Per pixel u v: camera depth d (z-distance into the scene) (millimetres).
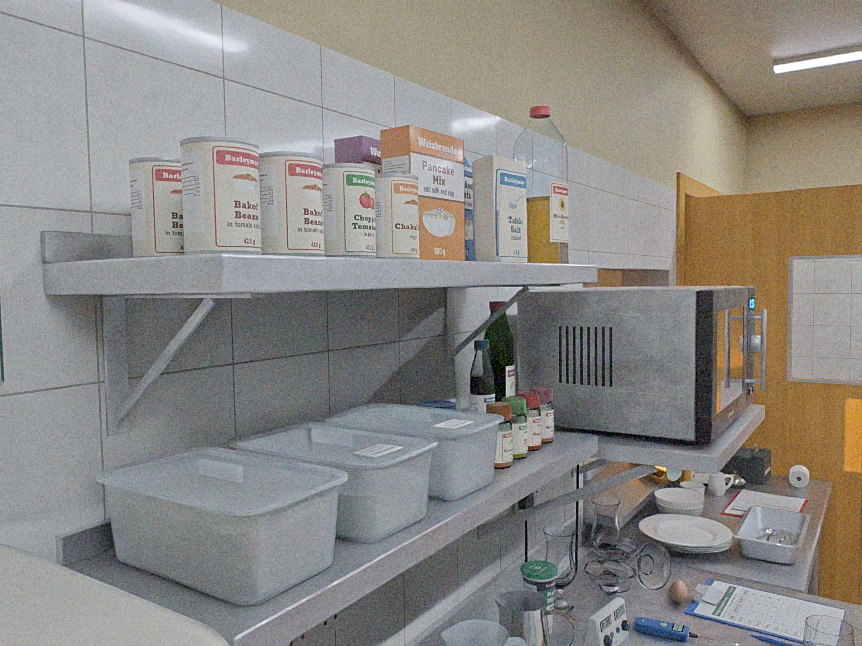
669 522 2179
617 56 2323
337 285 710
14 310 729
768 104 4135
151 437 869
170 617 400
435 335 1413
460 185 1046
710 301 1304
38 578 454
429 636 1388
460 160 1045
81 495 794
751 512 2184
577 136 2039
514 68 1689
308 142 1094
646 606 1696
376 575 775
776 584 1805
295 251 716
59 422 771
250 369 1002
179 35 892
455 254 1040
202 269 601
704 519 2176
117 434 830
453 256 1036
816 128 4230
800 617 1620
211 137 632
